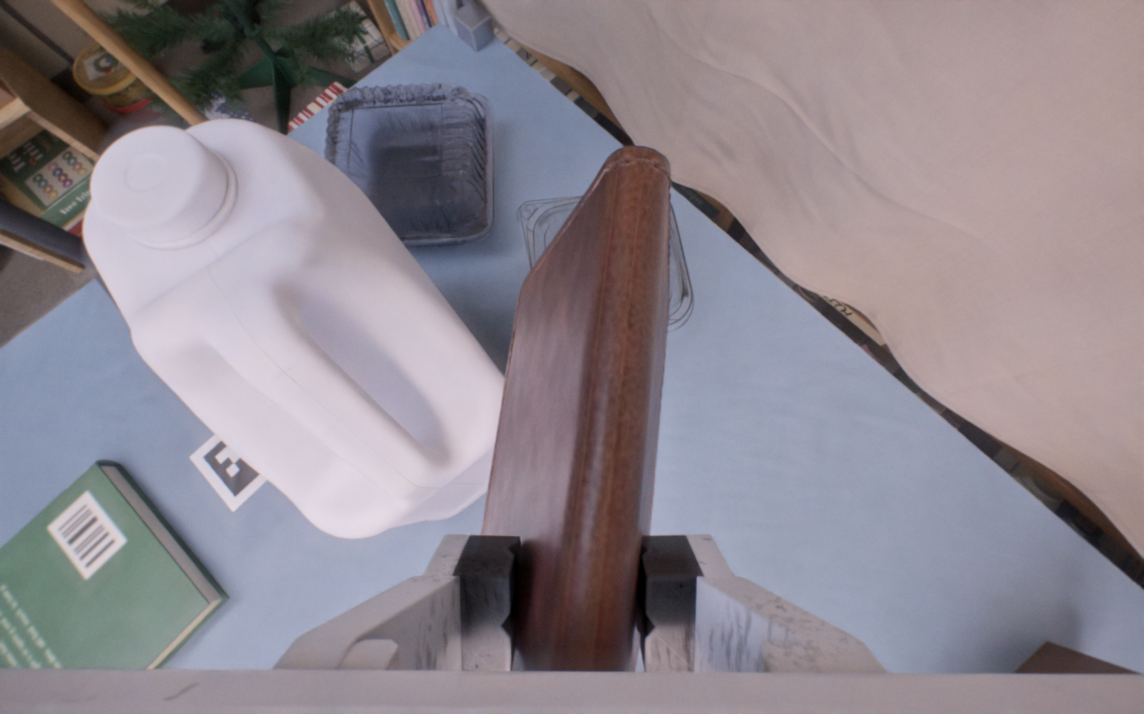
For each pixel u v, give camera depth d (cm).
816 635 6.5
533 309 13.6
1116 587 37.8
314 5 168.9
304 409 18.2
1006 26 21.2
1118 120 21.6
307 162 22.1
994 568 38.4
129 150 18.6
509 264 46.1
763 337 43.6
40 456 42.7
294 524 40.7
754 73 33.5
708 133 40.3
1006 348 32.8
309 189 20.4
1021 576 38.2
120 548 38.4
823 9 27.5
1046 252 27.7
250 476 41.8
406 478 21.3
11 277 145.8
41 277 145.5
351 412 19.0
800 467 40.7
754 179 41.1
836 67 28.8
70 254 39.2
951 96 24.6
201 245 19.4
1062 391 32.2
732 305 44.4
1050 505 62.1
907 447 40.9
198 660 38.3
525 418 12.0
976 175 27.1
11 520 41.4
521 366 13.6
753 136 38.0
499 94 51.0
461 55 52.4
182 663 38.3
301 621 38.8
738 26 31.1
